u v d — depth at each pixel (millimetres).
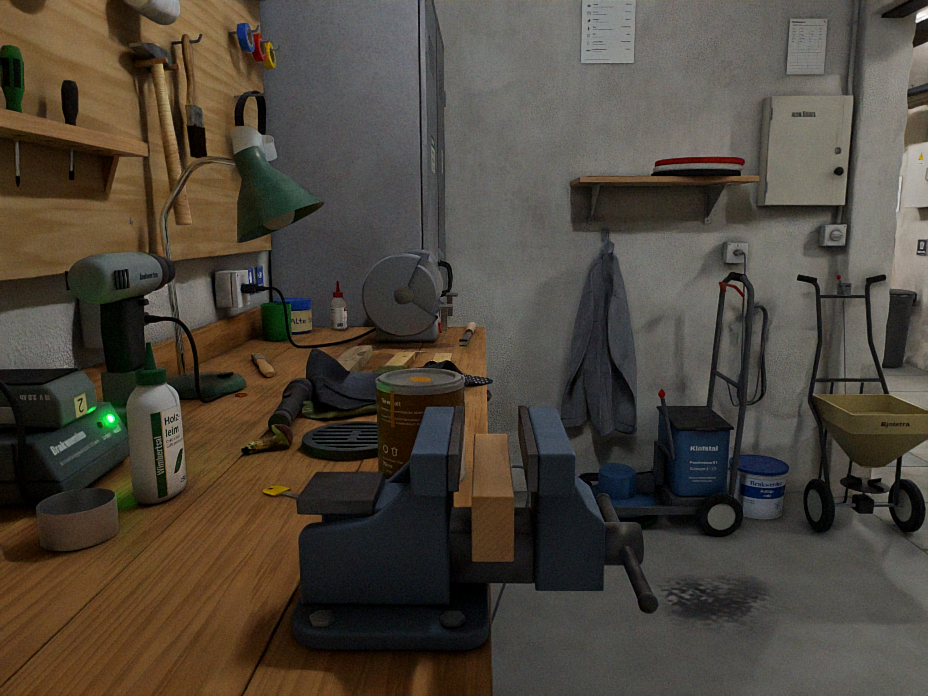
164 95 1170
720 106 2800
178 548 620
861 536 2622
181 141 1330
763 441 3040
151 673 446
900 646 1935
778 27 2747
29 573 575
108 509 633
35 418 721
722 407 3019
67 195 964
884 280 2850
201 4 1423
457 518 529
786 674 1818
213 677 442
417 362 1462
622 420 2930
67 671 447
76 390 753
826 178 2756
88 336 1059
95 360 1102
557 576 497
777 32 2750
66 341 1032
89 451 757
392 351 1591
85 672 446
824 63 2766
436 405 736
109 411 821
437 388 732
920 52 4528
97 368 1066
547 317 2958
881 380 2765
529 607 2147
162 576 570
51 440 710
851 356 2909
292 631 485
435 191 2267
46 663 456
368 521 488
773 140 2735
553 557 494
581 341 2824
